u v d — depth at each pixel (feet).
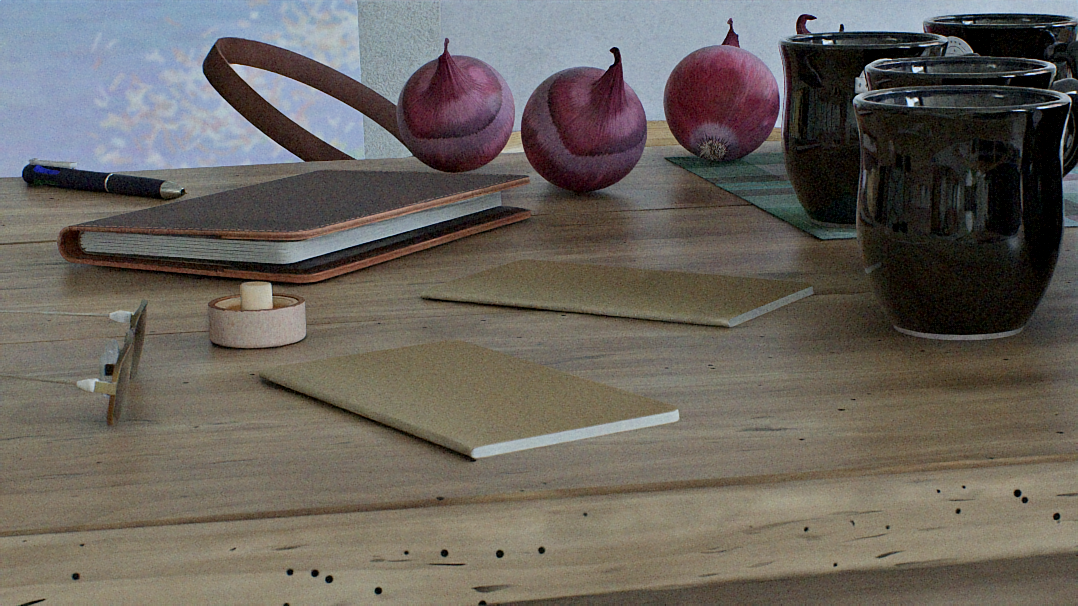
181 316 3.477
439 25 10.524
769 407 2.843
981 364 3.048
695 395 2.911
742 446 2.665
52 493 2.540
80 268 3.893
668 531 2.478
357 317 3.437
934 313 3.170
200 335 3.333
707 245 3.975
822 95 4.009
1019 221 3.120
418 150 4.809
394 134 5.907
